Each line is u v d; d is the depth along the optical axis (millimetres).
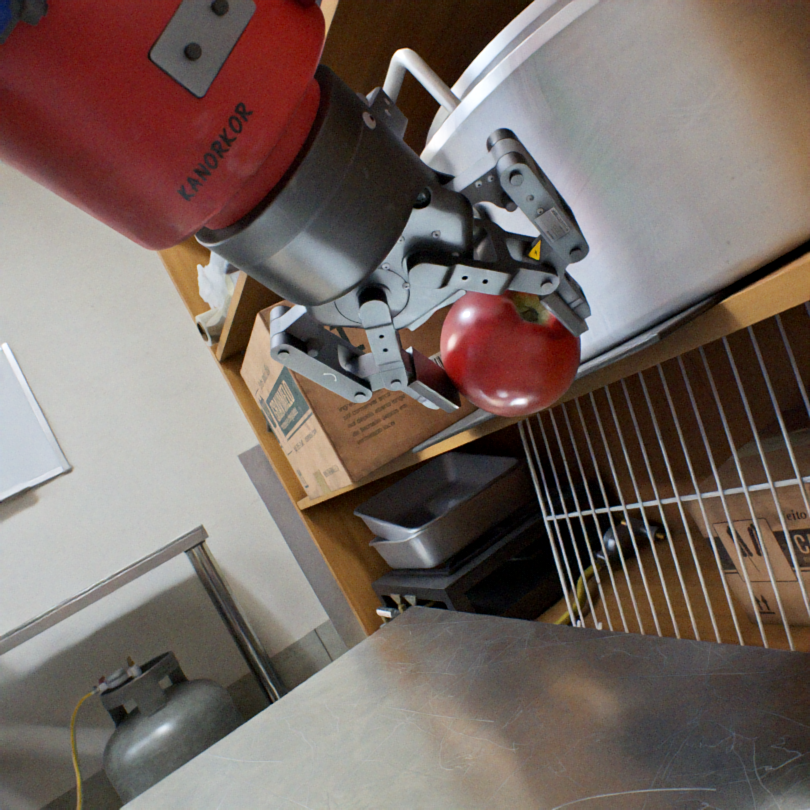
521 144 244
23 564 2101
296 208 203
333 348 311
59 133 161
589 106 374
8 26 137
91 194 181
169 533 2287
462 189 243
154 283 2479
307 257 217
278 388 862
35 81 150
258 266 223
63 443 2234
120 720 1803
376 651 712
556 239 258
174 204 182
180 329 2473
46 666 2053
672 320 364
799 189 344
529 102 392
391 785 416
